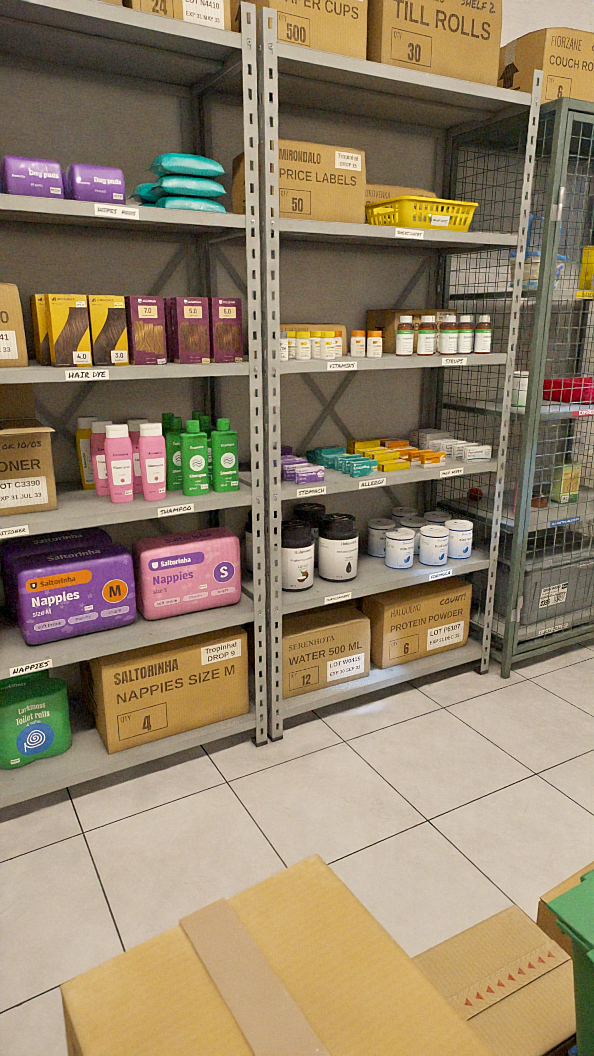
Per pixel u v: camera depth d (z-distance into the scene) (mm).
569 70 2165
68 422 2060
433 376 2654
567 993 998
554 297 2269
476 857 1731
